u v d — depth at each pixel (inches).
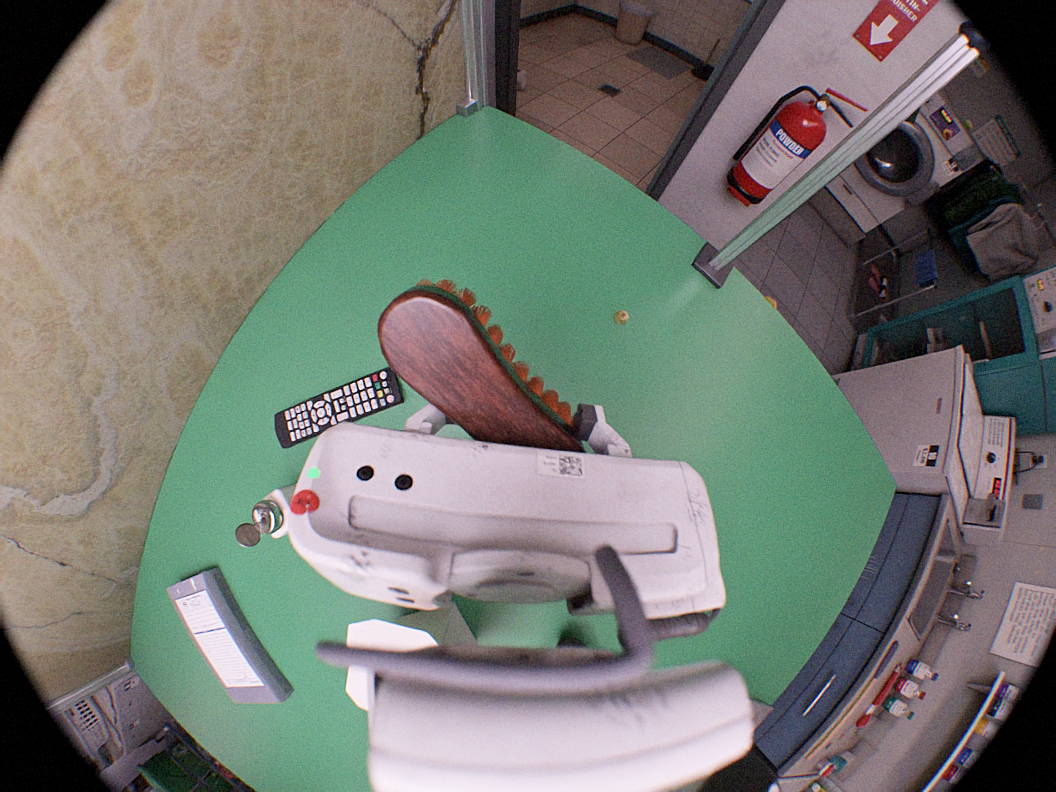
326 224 16.56
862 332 55.97
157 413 11.64
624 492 5.64
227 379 15.04
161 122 4.05
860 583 26.16
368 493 4.71
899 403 31.58
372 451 5.30
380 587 3.93
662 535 5.17
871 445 17.53
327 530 3.91
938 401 23.53
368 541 3.99
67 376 4.71
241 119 7.27
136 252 6.48
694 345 17.09
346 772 11.72
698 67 65.24
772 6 10.62
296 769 11.00
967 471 17.62
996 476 14.36
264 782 9.69
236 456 14.59
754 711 13.77
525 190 17.56
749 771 2.06
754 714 13.72
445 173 17.42
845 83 12.60
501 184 17.52
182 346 11.78
